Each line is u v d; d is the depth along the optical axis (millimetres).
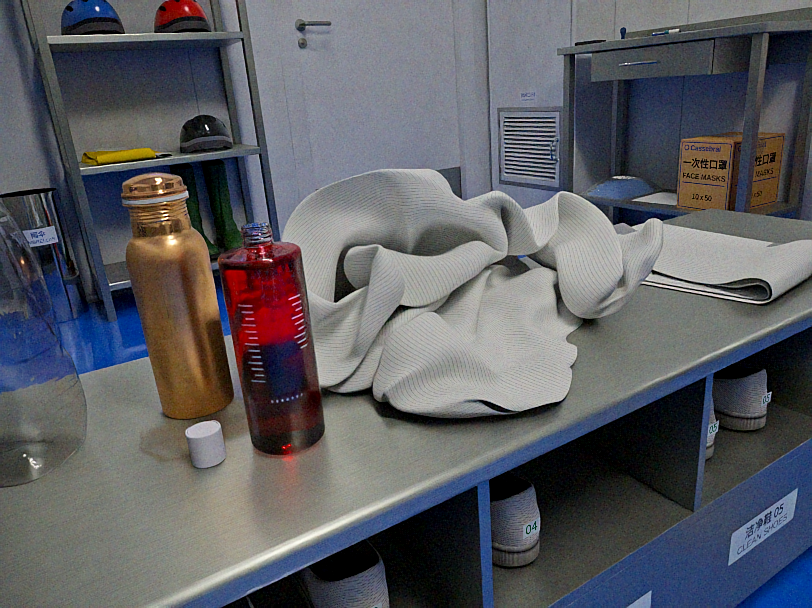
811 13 2135
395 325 651
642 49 2281
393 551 670
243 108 2691
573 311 707
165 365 552
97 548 412
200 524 428
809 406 857
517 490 674
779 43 2213
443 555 579
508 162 3298
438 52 3191
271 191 2478
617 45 2359
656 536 663
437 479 460
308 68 2852
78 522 440
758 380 816
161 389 567
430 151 3312
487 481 498
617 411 554
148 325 543
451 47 3224
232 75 2633
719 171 2202
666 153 2765
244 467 490
